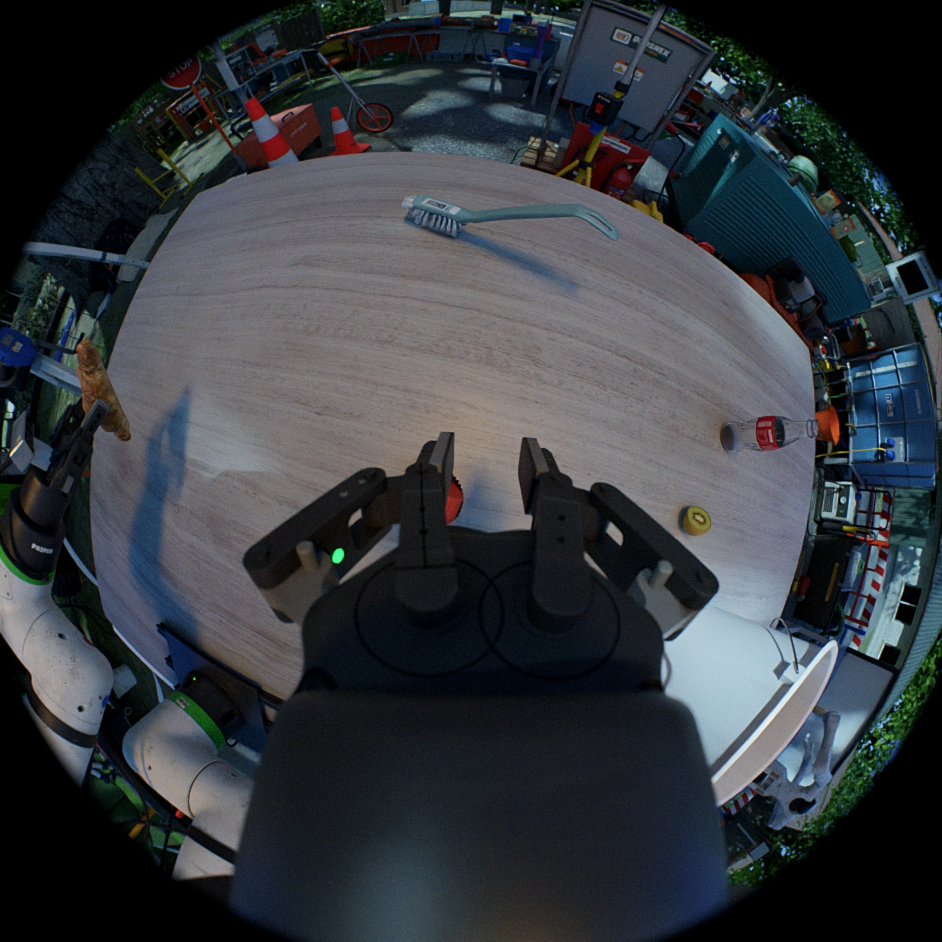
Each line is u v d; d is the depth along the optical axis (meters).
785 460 0.376
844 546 1.029
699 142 0.556
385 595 0.058
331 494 0.087
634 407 0.348
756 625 0.215
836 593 0.979
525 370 0.338
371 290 0.323
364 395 0.326
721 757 0.106
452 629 0.051
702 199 0.744
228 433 0.313
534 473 0.112
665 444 0.352
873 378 0.653
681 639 0.273
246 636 0.318
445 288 0.329
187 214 0.276
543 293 0.337
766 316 0.372
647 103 0.417
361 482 0.094
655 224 0.349
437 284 0.329
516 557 0.071
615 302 0.344
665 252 0.351
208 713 0.227
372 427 0.328
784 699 0.094
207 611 0.312
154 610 0.299
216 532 0.313
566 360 0.341
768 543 0.375
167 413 0.301
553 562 0.058
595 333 0.343
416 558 0.057
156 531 0.302
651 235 0.349
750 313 0.367
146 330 0.287
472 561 0.069
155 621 0.299
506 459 0.338
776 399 0.372
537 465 0.115
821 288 0.621
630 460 0.348
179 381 0.302
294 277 0.314
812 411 0.388
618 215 0.344
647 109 0.457
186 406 0.305
